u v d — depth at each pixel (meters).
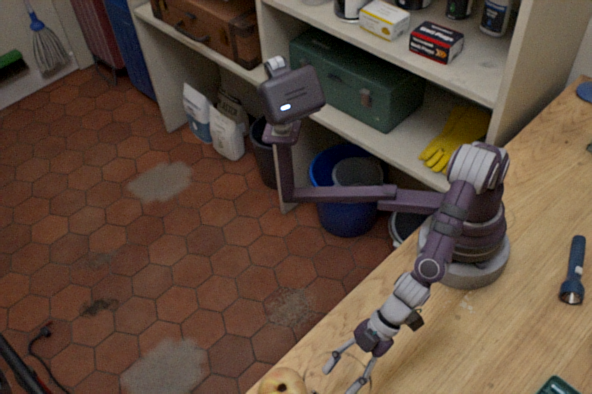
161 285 2.259
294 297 2.180
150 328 2.138
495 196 0.994
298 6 1.640
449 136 1.726
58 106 3.039
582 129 1.383
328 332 1.078
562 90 1.574
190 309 2.179
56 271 2.339
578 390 0.978
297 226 2.408
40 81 3.132
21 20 2.901
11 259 2.396
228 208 2.497
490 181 0.784
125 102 3.027
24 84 3.076
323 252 2.309
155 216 2.497
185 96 2.662
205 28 2.067
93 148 2.806
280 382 0.944
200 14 2.036
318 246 2.330
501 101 1.298
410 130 1.774
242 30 1.908
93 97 3.069
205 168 2.667
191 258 2.334
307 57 1.810
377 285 1.137
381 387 1.003
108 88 3.113
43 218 2.533
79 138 2.861
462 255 1.069
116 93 3.079
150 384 1.995
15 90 3.057
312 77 0.873
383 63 1.730
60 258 2.380
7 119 2.995
